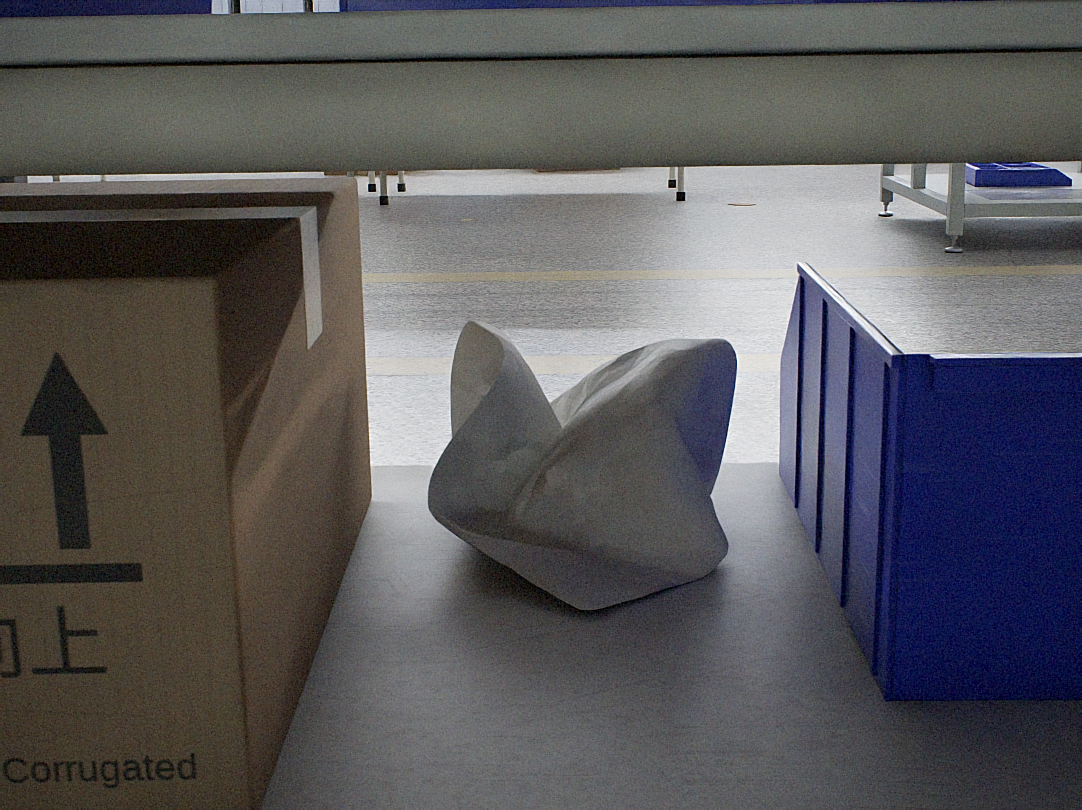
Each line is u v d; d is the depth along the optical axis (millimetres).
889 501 603
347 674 653
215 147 361
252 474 529
